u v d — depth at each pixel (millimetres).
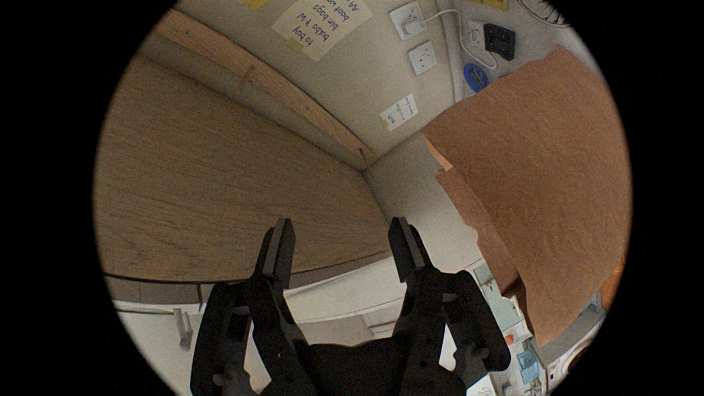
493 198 96
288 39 176
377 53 269
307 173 322
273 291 55
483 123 111
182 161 99
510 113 96
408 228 88
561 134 62
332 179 408
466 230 434
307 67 246
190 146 113
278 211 201
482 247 209
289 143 326
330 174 416
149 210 52
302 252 196
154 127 64
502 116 101
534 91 76
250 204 166
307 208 259
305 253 199
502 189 94
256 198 179
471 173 109
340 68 277
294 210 230
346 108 382
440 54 300
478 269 1287
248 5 81
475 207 229
